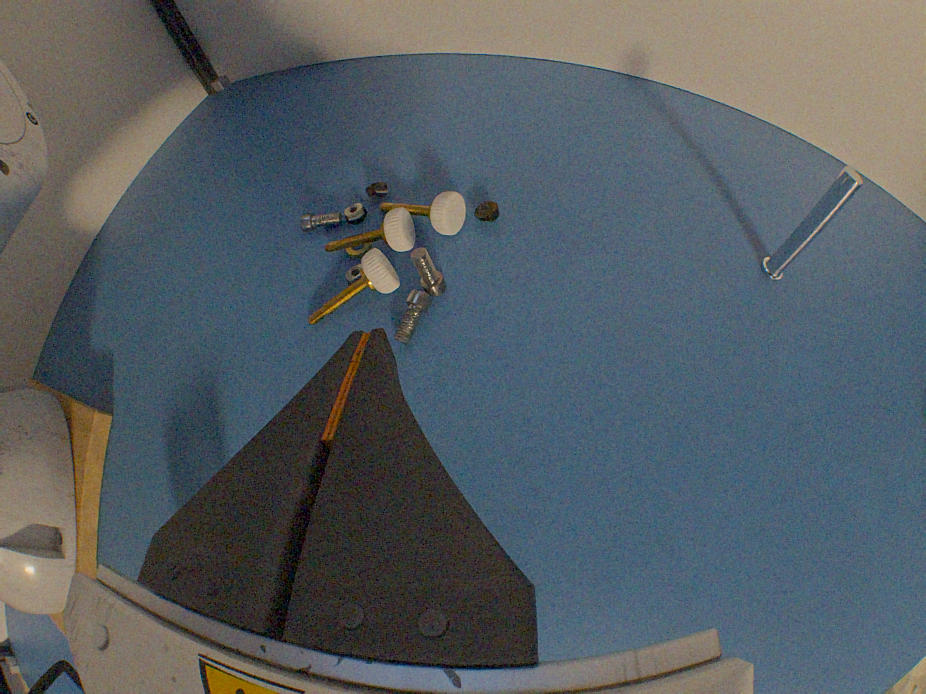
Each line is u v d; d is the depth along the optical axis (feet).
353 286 0.587
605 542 0.438
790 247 0.463
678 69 0.729
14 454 0.351
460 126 0.769
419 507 0.186
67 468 0.482
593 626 0.393
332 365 0.305
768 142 0.685
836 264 0.534
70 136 0.641
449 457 0.509
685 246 0.588
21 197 0.203
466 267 0.618
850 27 0.288
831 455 0.409
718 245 0.582
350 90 0.916
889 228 0.546
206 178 0.863
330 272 0.651
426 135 0.770
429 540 0.169
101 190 0.872
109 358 0.672
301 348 0.600
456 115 0.789
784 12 0.392
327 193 0.736
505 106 0.786
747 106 0.714
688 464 0.458
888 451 0.374
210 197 0.818
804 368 0.474
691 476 0.451
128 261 0.797
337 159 0.779
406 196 0.698
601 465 0.478
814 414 0.442
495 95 0.811
